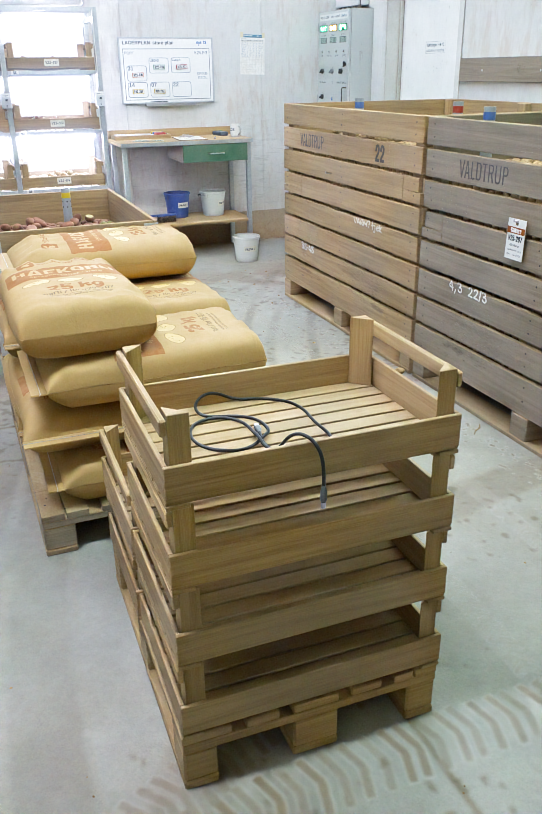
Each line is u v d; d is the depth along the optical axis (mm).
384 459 1485
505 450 3055
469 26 4914
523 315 2949
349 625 1865
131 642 2054
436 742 1739
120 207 4418
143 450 1479
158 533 1465
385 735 1758
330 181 4452
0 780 1659
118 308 2227
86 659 1997
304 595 1686
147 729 1783
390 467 1818
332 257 4418
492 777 1652
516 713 1814
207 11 6059
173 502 1350
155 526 1487
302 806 1592
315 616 1572
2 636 2082
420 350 1603
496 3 4648
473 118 3379
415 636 1827
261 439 1540
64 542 2423
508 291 3009
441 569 1655
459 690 1883
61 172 5902
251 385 1766
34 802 1608
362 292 4314
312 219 4589
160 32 5990
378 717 1808
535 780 1644
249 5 6158
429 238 3500
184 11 5998
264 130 6576
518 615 2138
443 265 3394
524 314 2942
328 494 1728
